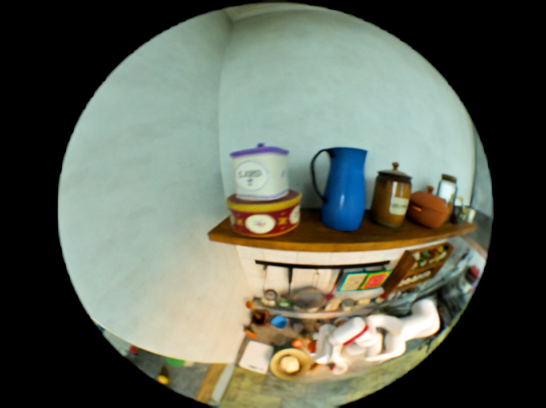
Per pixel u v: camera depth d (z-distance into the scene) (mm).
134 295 89
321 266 482
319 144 326
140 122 100
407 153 249
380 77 148
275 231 248
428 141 186
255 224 238
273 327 581
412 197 230
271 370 230
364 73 165
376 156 293
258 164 227
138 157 125
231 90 287
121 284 72
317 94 256
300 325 555
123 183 104
